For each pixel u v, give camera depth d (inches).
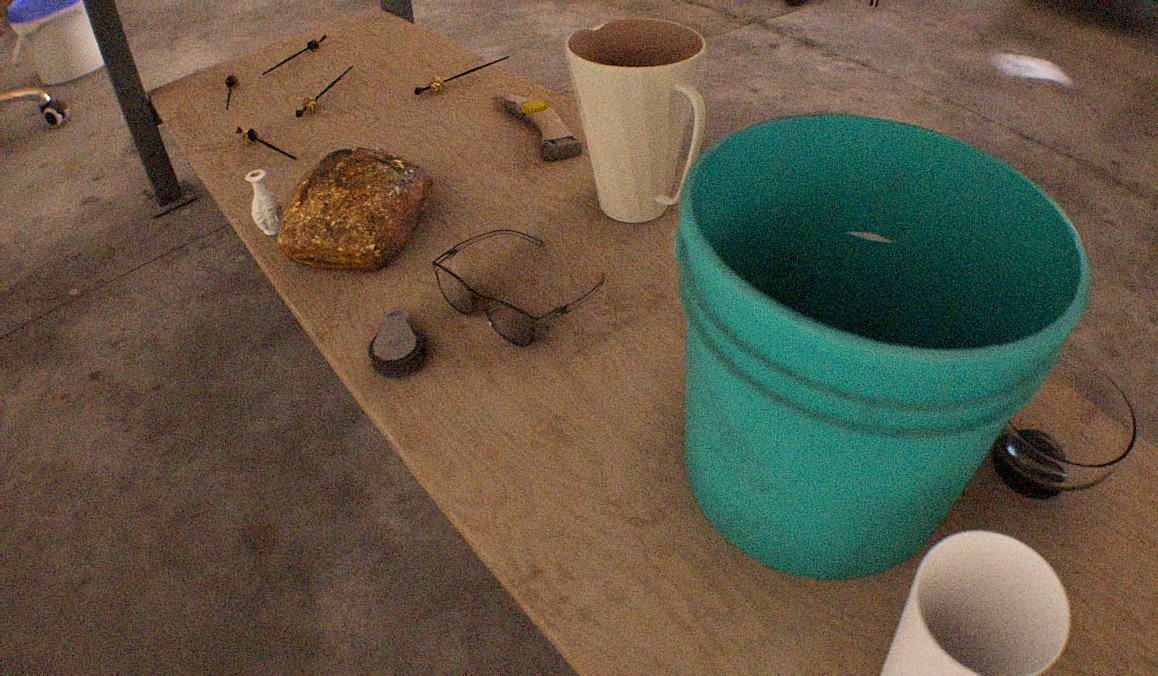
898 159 19.56
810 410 14.72
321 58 48.23
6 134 65.86
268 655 26.53
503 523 21.13
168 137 60.29
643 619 18.75
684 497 21.54
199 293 43.44
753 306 13.95
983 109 58.20
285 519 31.31
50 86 74.81
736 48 67.54
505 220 32.32
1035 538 19.51
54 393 37.41
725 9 75.95
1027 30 73.83
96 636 26.72
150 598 28.21
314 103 41.32
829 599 18.80
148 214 50.84
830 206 21.08
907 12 76.29
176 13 89.66
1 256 48.36
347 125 40.12
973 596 15.86
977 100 59.49
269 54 49.85
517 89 42.27
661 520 21.00
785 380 14.36
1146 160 52.32
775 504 17.57
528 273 29.53
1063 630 12.97
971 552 15.17
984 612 15.79
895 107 58.16
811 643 17.92
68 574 28.88
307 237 28.97
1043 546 19.28
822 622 18.33
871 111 57.57
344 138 38.97
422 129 39.13
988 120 56.68
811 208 21.14
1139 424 32.60
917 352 12.63
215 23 83.77
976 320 19.64
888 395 13.61
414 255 30.75
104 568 29.21
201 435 34.99
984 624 15.87
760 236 21.33
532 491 21.93
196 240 47.72
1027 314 17.14
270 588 28.75
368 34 51.06
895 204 20.40
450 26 74.87
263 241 32.15
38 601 27.75
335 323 27.82
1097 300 39.70
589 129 29.04
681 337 26.51
